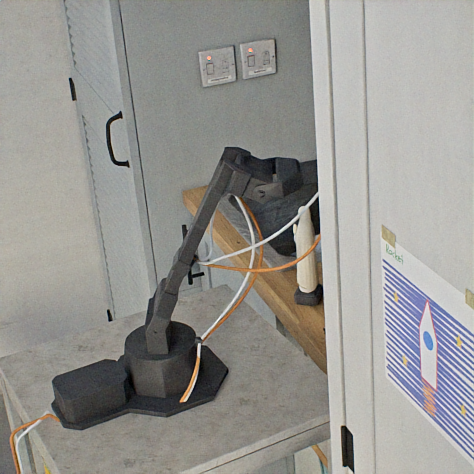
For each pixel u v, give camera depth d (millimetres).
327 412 1641
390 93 1057
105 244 3140
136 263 2702
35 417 1692
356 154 1174
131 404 1688
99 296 3365
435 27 940
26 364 1838
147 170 2461
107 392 1663
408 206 1079
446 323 1057
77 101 2973
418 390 1163
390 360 1219
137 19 2299
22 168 3088
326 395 1682
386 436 1289
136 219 2545
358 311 1280
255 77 2464
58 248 3240
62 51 2986
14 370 1823
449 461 1130
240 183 1537
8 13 2886
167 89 2394
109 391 1664
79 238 3252
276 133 2548
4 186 3091
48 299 3301
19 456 1665
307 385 1711
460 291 1014
